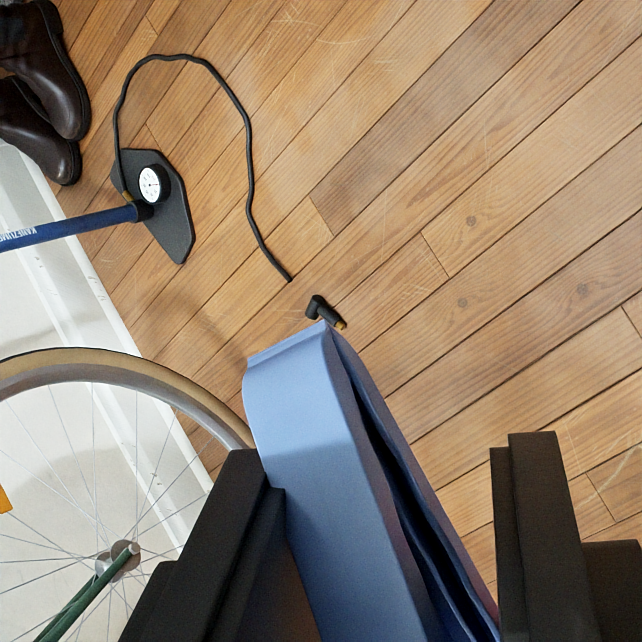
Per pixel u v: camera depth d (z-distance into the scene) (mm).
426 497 111
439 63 1348
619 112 1193
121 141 1861
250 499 95
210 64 1641
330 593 95
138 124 1815
